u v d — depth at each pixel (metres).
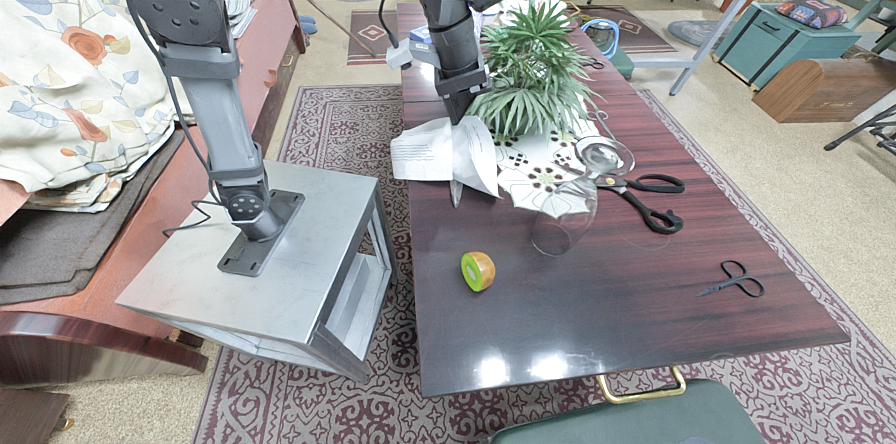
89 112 0.580
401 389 0.869
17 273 0.542
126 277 0.643
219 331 0.656
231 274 0.504
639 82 1.941
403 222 1.216
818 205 1.364
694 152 1.541
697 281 0.450
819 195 1.401
